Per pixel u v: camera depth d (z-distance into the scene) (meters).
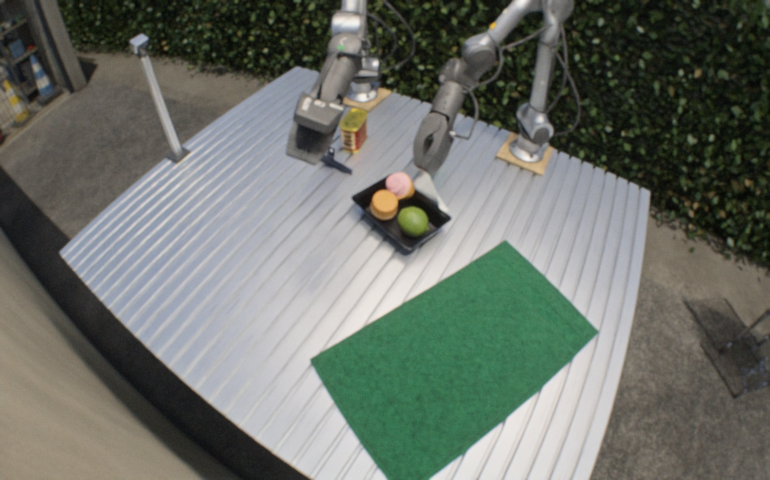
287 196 1.005
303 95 0.672
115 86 3.382
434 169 0.921
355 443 0.634
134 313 0.780
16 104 2.966
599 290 0.828
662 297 1.861
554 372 0.707
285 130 1.189
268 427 0.648
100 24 3.931
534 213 0.991
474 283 0.838
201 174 1.065
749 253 2.060
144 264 0.865
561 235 0.929
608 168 2.300
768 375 1.245
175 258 0.884
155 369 1.612
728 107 1.592
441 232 0.932
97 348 1.652
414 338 0.758
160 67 3.577
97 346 1.659
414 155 0.895
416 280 0.849
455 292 0.824
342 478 0.596
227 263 0.871
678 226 2.203
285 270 0.861
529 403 0.674
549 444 0.623
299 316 0.791
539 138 1.005
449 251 0.897
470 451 0.623
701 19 1.398
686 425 1.412
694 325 1.742
